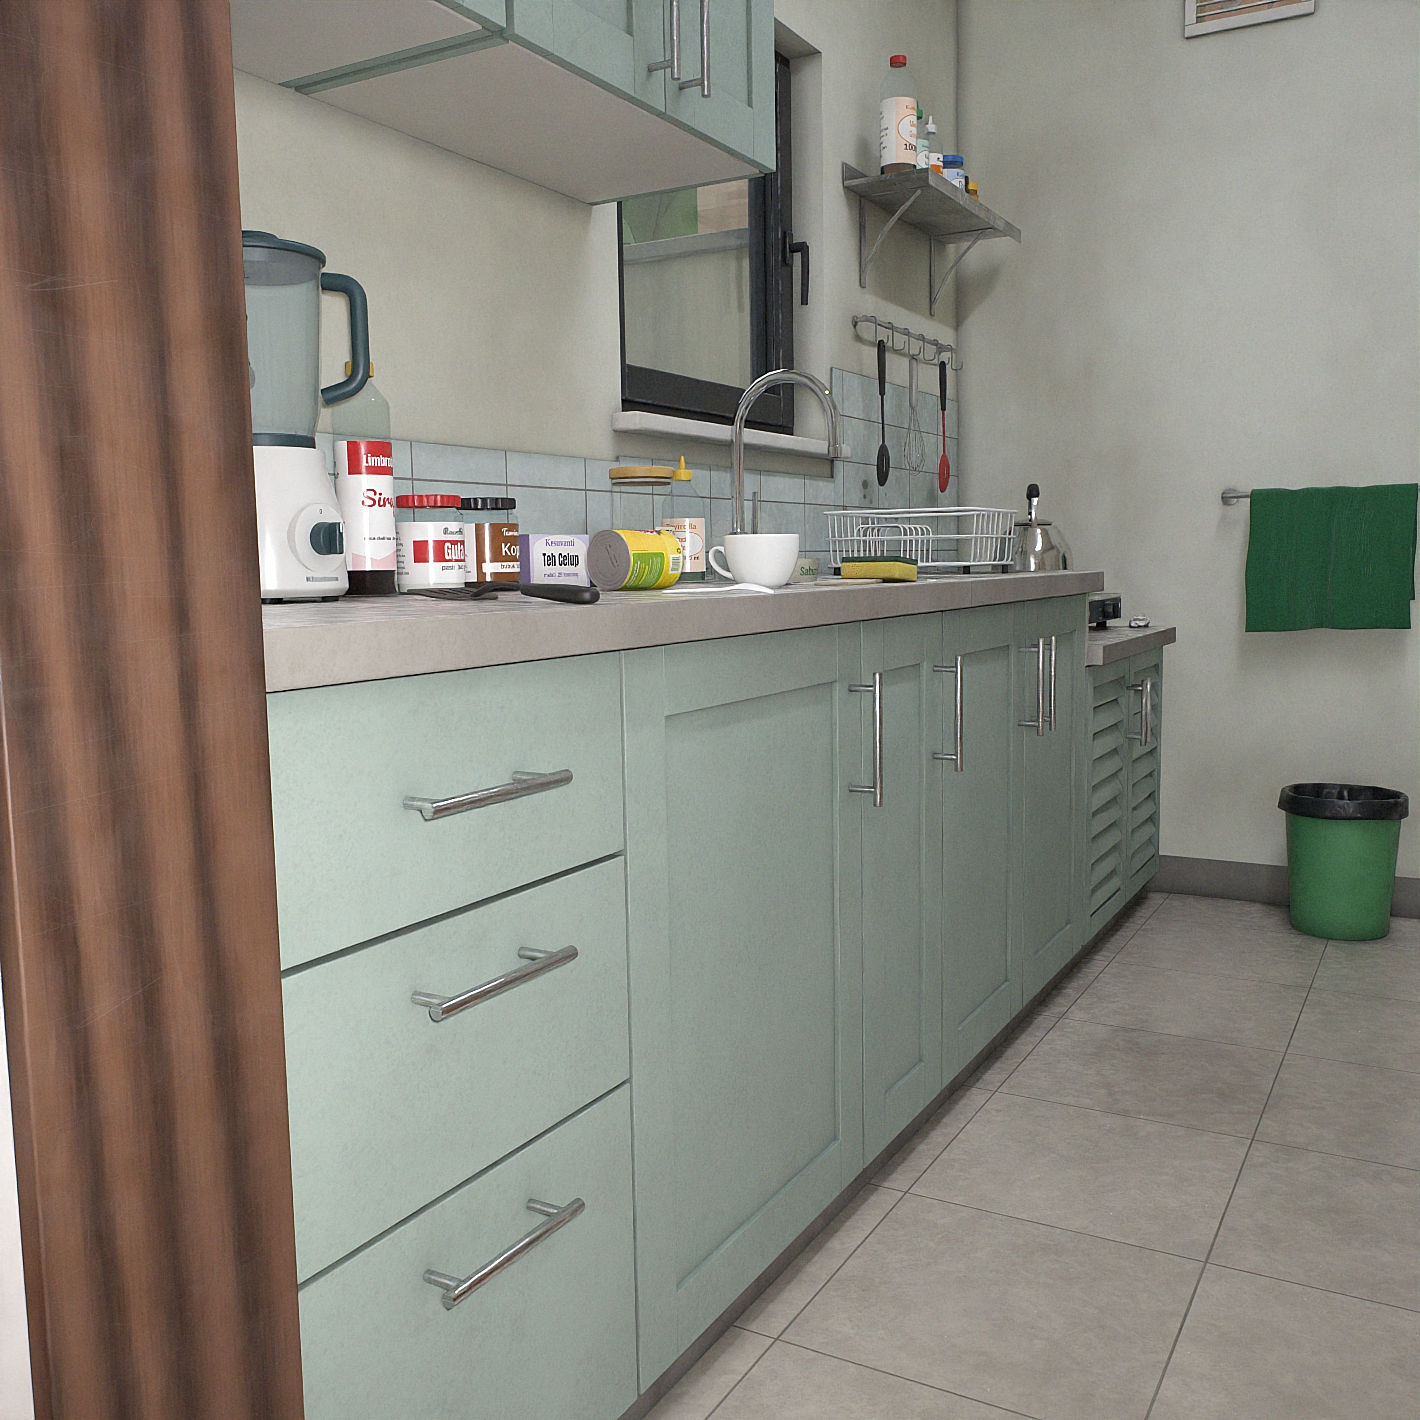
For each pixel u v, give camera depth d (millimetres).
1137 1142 2015
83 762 677
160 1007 723
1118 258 3383
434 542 1627
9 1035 662
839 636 1642
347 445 1528
